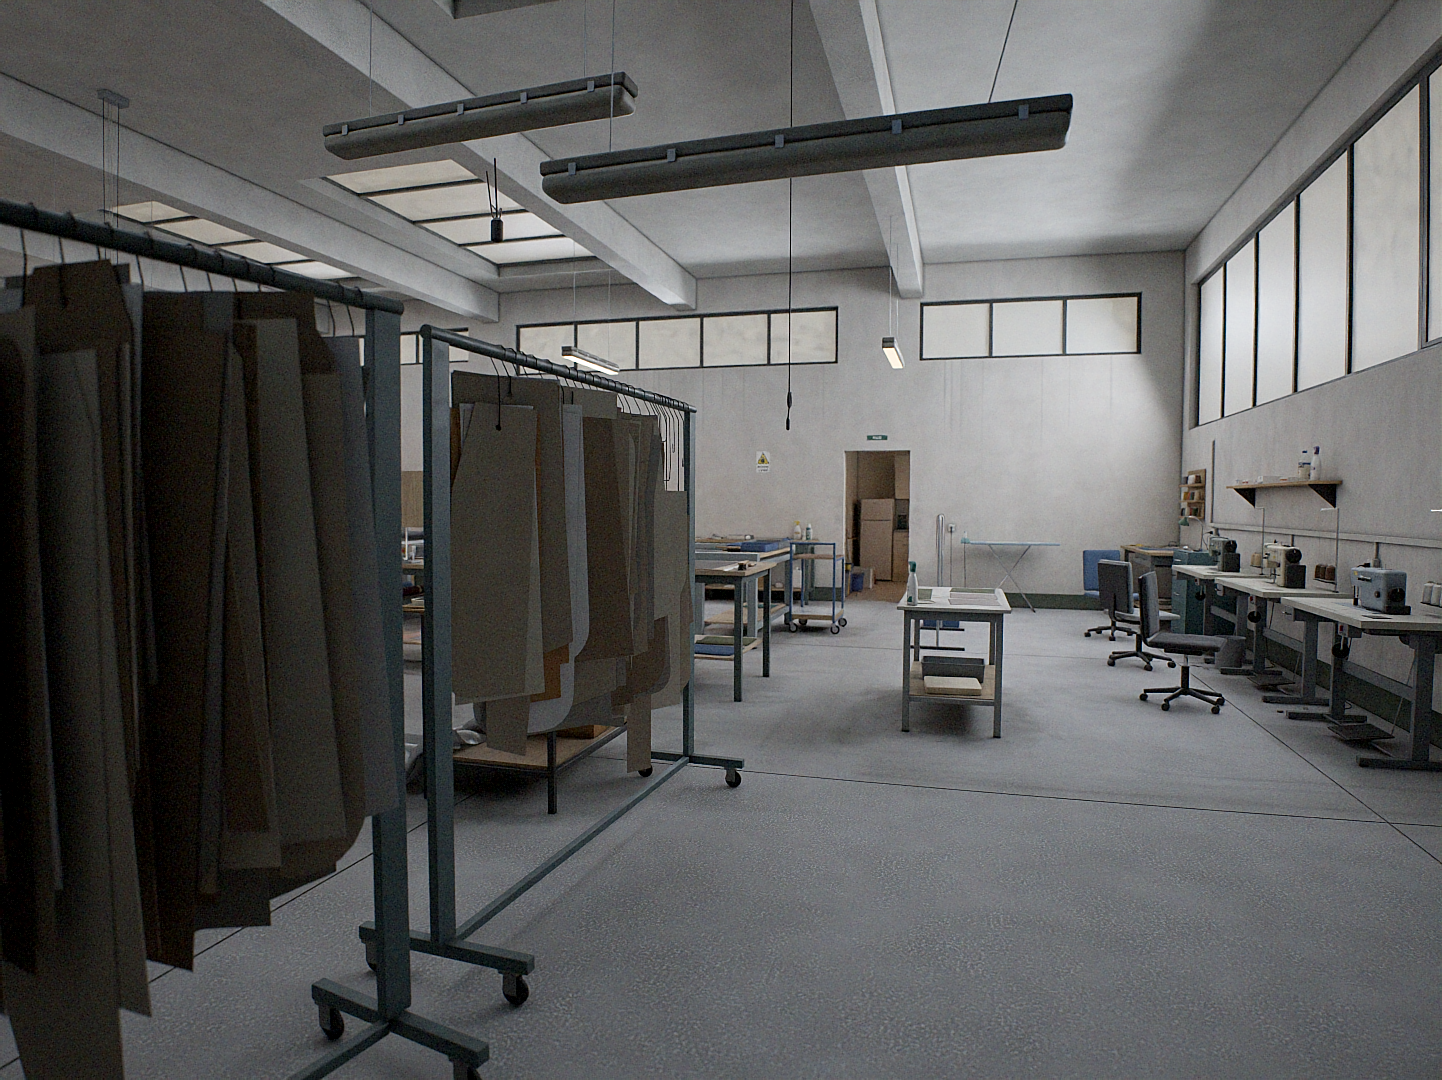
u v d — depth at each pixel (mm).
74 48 5894
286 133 7426
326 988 2117
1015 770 4402
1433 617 4462
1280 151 7340
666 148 2465
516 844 3412
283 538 1603
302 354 1672
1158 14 5499
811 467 12084
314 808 1636
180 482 1416
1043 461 11249
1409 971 2426
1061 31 5747
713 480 12478
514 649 2649
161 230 10563
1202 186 8523
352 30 5371
